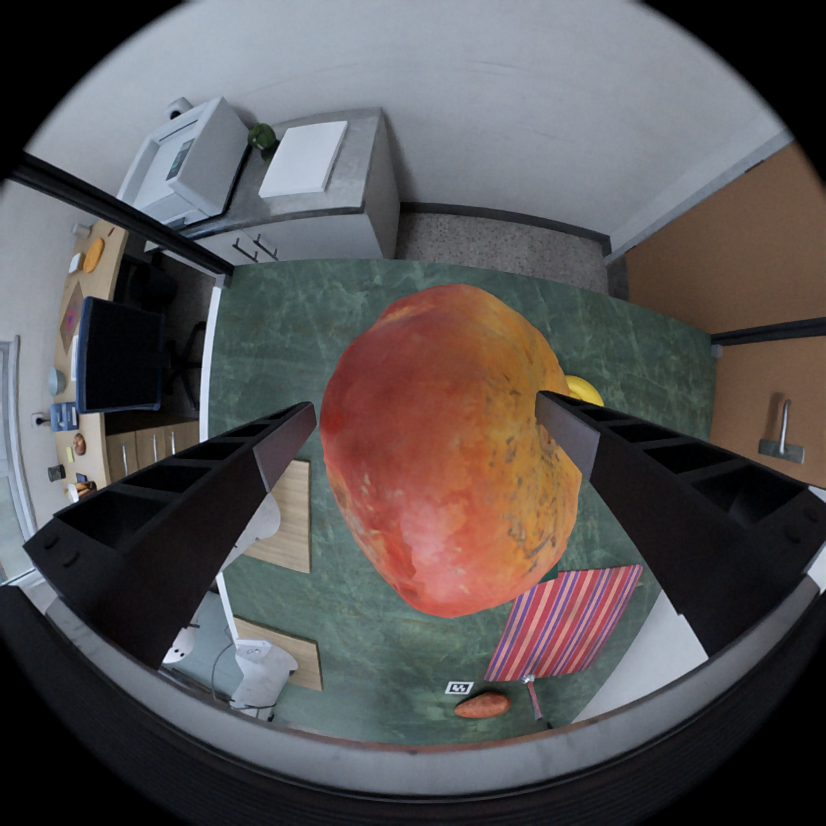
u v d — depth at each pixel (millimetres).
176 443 1209
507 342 109
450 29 274
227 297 545
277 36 244
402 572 92
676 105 258
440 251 1297
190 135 383
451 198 1144
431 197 1151
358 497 89
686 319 712
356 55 370
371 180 658
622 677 659
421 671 604
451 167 914
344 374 103
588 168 729
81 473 735
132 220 237
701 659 361
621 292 1125
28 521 512
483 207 1184
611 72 272
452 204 1193
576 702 600
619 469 54
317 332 540
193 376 1433
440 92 523
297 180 591
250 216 629
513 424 94
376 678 617
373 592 584
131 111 269
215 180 533
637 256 954
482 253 1285
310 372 548
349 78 460
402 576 94
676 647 487
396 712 633
